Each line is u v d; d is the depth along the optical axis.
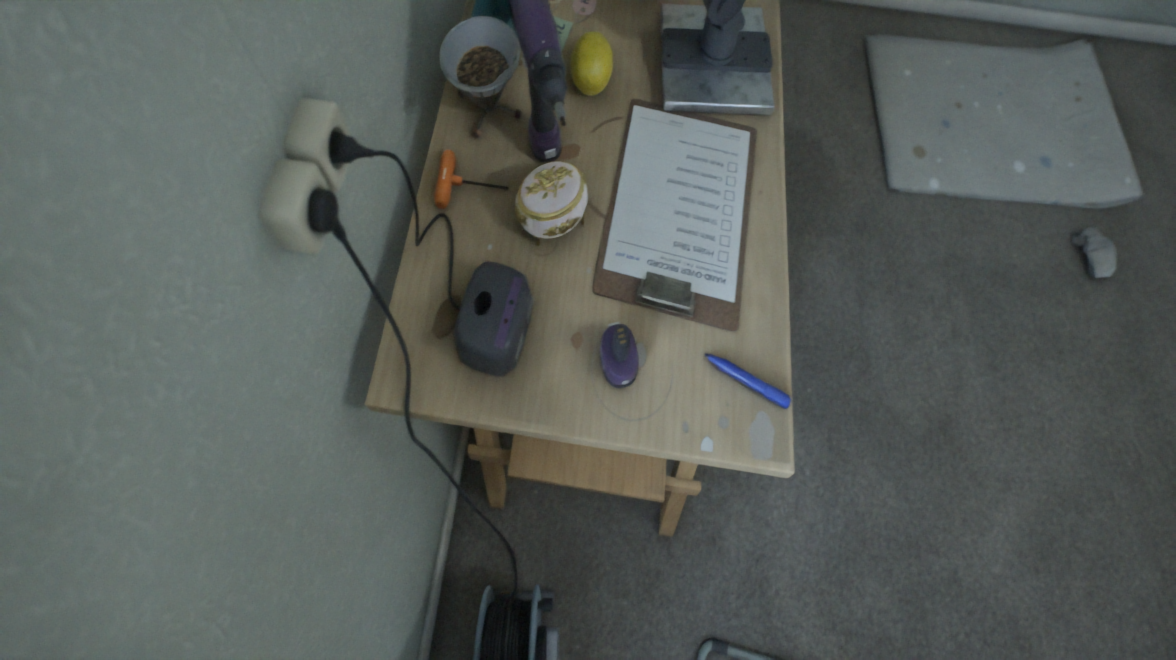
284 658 0.717
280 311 0.639
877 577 1.442
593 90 0.944
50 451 0.387
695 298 0.838
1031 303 1.736
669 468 1.530
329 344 0.758
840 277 1.754
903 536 1.479
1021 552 1.471
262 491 0.636
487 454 1.254
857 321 1.701
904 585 1.436
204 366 0.527
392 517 1.055
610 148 0.938
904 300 1.730
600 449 1.241
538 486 1.505
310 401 0.722
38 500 0.381
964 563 1.458
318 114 0.630
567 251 0.866
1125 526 1.501
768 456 0.758
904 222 1.832
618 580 1.425
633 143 0.937
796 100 2.008
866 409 1.602
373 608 1.002
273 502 0.660
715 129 0.952
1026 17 2.139
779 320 0.832
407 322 0.817
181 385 0.500
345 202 0.765
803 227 1.817
